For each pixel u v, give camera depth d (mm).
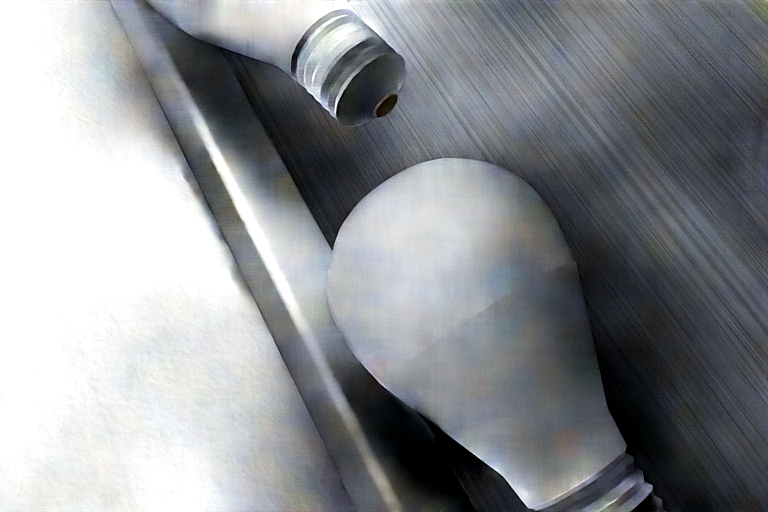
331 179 270
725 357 184
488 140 228
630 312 199
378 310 177
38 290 209
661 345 194
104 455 190
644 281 197
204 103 278
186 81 280
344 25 234
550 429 176
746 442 181
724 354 184
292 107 284
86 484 183
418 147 245
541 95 216
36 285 209
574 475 176
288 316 239
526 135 219
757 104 179
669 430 193
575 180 209
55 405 191
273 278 244
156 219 251
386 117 254
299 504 214
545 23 215
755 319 180
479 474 230
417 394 183
